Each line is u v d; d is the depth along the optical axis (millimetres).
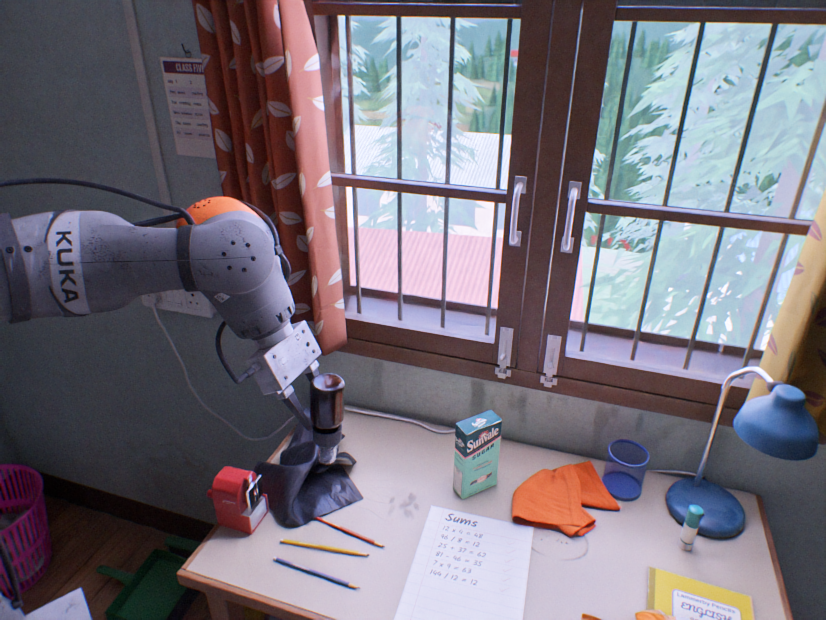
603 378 1249
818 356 1022
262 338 854
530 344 1269
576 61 1004
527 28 1004
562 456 1347
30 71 1387
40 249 699
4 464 1938
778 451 925
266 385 853
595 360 1241
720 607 1007
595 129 1040
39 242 701
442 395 1415
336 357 1469
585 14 968
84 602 1153
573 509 1180
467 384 1378
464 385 1382
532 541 1134
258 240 778
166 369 1692
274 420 1641
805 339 1048
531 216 1157
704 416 1212
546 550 1116
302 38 1041
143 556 1976
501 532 1152
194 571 1067
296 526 1161
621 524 1173
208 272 749
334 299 1307
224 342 1571
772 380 980
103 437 1937
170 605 1813
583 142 1056
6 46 1377
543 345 1260
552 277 1186
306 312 1348
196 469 1852
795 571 1315
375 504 1213
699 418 1218
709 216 1047
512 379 1322
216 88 1114
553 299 1206
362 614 996
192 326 1583
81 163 1459
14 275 681
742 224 1035
